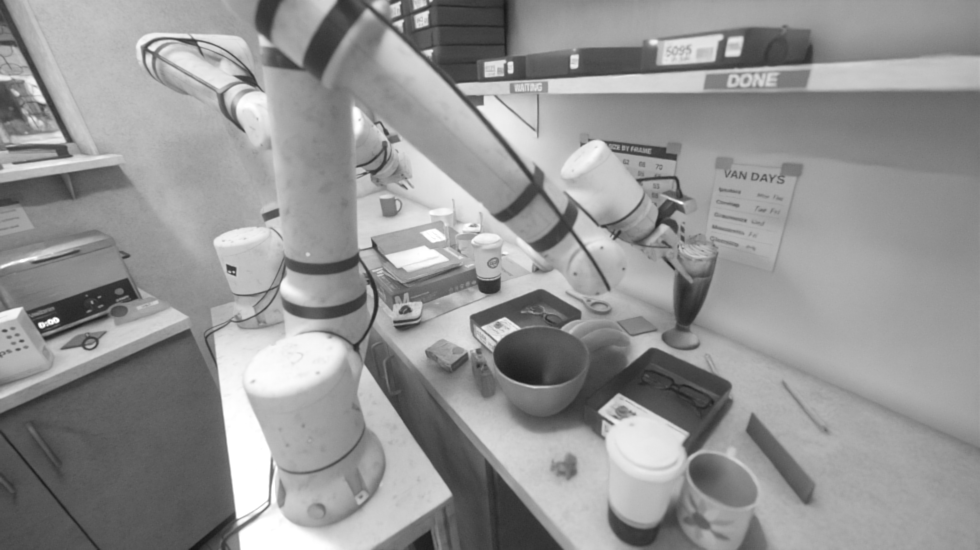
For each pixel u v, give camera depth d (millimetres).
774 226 799
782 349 859
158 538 1266
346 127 636
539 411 715
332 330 736
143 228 1536
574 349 796
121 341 1091
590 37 1022
